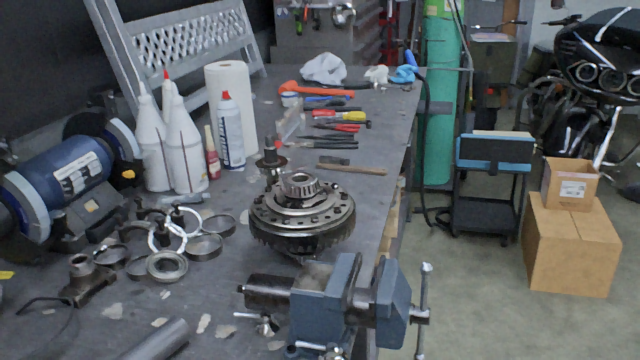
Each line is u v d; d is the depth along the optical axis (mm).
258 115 1822
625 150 3594
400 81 2157
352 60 2912
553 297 2125
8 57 1281
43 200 940
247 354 734
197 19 1830
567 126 2391
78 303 834
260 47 3027
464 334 1947
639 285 2166
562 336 1907
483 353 1849
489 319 2019
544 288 2158
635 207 2812
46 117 1431
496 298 2138
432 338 1935
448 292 2192
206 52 1860
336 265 710
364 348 1355
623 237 2530
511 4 4244
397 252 2165
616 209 2801
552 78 2761
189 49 1751
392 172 1313
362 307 683
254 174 1336
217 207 1169
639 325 1936
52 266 965
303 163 1392
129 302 855
